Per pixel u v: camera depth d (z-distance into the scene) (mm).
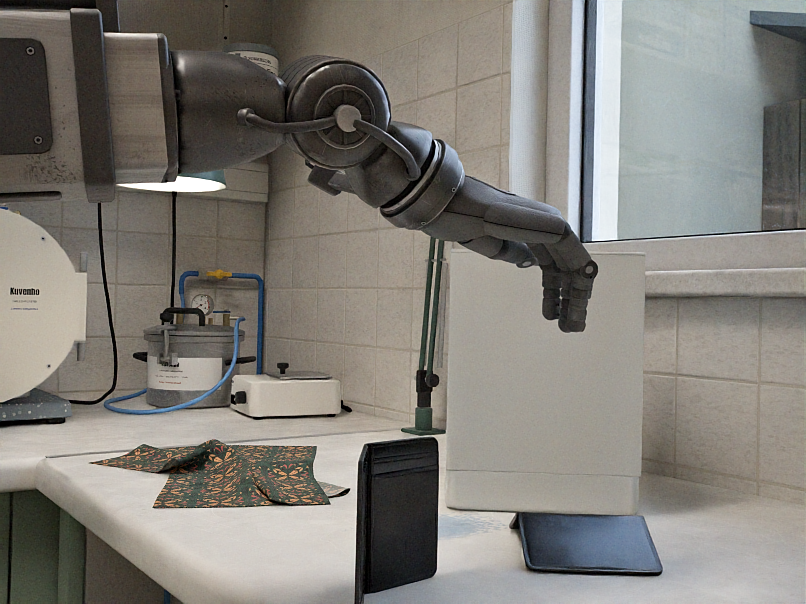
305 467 986
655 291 1026
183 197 1820
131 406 1608
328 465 1063
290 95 509
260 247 1927
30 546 1089
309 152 519
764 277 912
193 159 503
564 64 1299
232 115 494
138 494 880
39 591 1096
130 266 1755
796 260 993
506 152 1290
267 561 662
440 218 570
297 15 1852
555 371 835
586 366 833
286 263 1848
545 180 1326
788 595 610
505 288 839
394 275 1519
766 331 942
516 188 1295
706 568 670
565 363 834
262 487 879
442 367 1402
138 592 1090
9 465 1048
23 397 1405
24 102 447
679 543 741
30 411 1333
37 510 1094
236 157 511
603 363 832
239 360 1609
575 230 1298
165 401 1591
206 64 495
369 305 1582
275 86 502
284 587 602
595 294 833
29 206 1640
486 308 840
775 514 857
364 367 1590
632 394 830
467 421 840
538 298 837
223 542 712
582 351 833
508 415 837
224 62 500
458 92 1387
